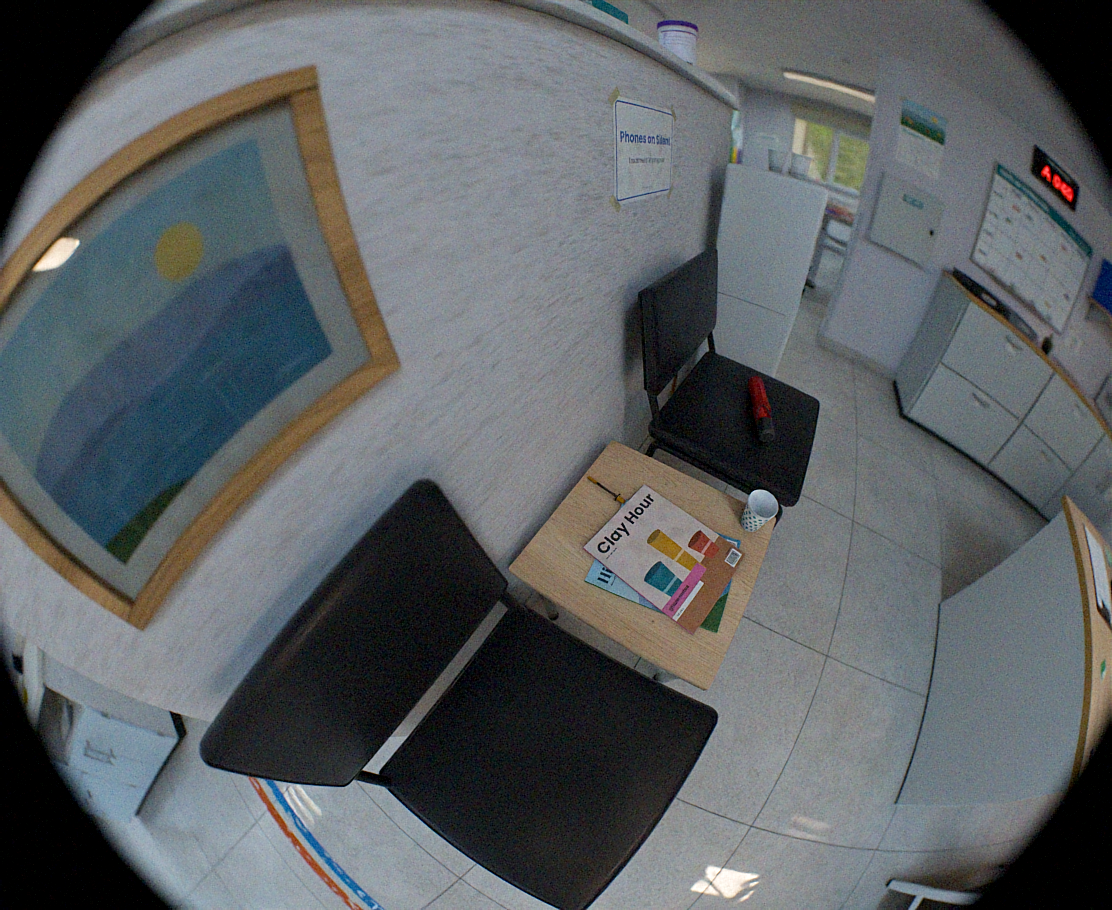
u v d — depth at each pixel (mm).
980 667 387
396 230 257
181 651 158
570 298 546
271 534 257
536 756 398
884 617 825
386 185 224
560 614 1005
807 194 676
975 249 792
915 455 1291
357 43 111
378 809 543
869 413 1518
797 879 289
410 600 333
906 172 872
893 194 986
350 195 202
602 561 660
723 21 1172
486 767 379
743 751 659
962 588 774
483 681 479
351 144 175
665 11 1204
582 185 434
